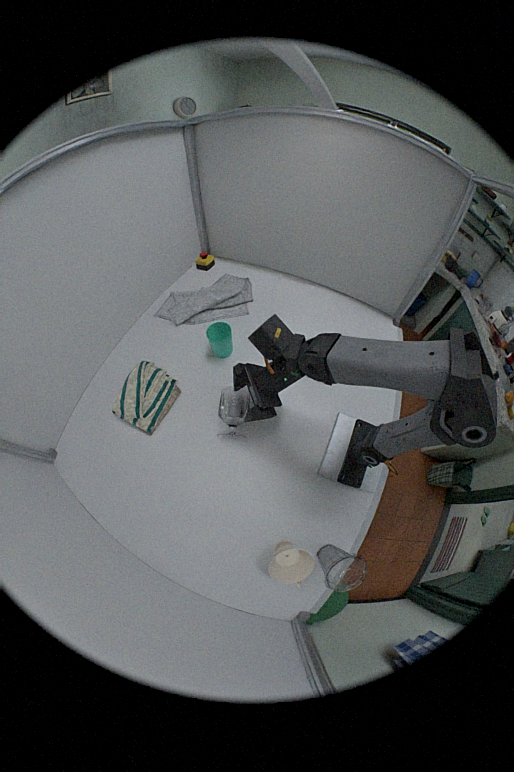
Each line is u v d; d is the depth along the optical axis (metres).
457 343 0.122
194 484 0.434
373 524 0.905
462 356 0.111
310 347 0.286
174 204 0.549
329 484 0.432
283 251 0.735
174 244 0.685
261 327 0.317
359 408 0.530
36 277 0.239
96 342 0.544
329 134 0.238
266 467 0.459
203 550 0.344
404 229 0.401
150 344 0.638
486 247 0.654
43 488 0.257
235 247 0.814
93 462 0.433
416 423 0.222
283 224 0.623
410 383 0.166
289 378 0.359
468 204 0.151
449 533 0.666
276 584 0.292
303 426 0.510
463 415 0.116
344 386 0.565
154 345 0.636
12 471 0.177
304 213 0.546
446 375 0.124
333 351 0.250
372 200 0.384
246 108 0.199
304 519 0.389
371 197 0.376
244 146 0.363
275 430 0.506
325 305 0.730
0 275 0.123
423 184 0.226
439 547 0.627
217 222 0.718
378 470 0.427
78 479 0.396
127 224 0.433
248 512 0.403
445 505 0.838
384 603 0.427
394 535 0.825
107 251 0.426
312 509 0.402
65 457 0.423
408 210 0.337
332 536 0.359
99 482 0.405
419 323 1.602
